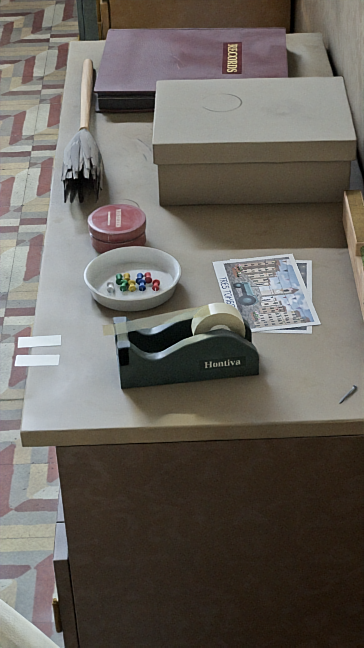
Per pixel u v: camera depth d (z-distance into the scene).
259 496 1.314
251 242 1.532
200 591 1.401
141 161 1.710
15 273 2.941
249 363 1.305
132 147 1.745
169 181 1.588
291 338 1.368
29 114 3.629
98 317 1.411
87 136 1.679
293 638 1.454
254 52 1.911
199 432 1.258
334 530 1.347
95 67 1.969
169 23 2.573
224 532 1.345
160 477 1.294
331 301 1.424
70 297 1.445
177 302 1.431
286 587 1.400
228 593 1.404
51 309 1.427
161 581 1.389
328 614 1.430
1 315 2.801
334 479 1.302
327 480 1.302
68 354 1.356
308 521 1.338
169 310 1.418
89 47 2.034
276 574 1.387
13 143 3.483
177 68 1.871
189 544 1.355
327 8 2.045
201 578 1.388
